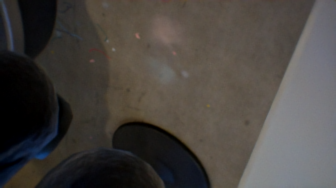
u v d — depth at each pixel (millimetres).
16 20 1482
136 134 1745
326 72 257
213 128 1600
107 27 1578
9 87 89
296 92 271
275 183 313
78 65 1730
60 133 96
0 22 1473
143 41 1542
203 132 1629
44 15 1590
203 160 1698
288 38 1314
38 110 91
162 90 1614
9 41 1504
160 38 1506
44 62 1802
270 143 298
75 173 80
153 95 1643
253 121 1512
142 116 1719
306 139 284
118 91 1708
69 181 80
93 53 1666
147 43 1539
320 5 240
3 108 88
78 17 1612
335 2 235
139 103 1693
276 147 297
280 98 278
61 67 1775
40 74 93
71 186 79
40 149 95
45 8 1579
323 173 292
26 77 91
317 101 268
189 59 1498
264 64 1389
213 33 1411
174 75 1558
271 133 294
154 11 1463
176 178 1760
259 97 1456
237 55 1414
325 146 281
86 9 1578
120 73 1659
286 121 284
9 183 2371
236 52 1410
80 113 1861
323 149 283
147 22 1496
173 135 1700
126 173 80
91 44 1649
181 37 1469
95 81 1733
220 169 1683
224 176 1692
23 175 2275
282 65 1365
